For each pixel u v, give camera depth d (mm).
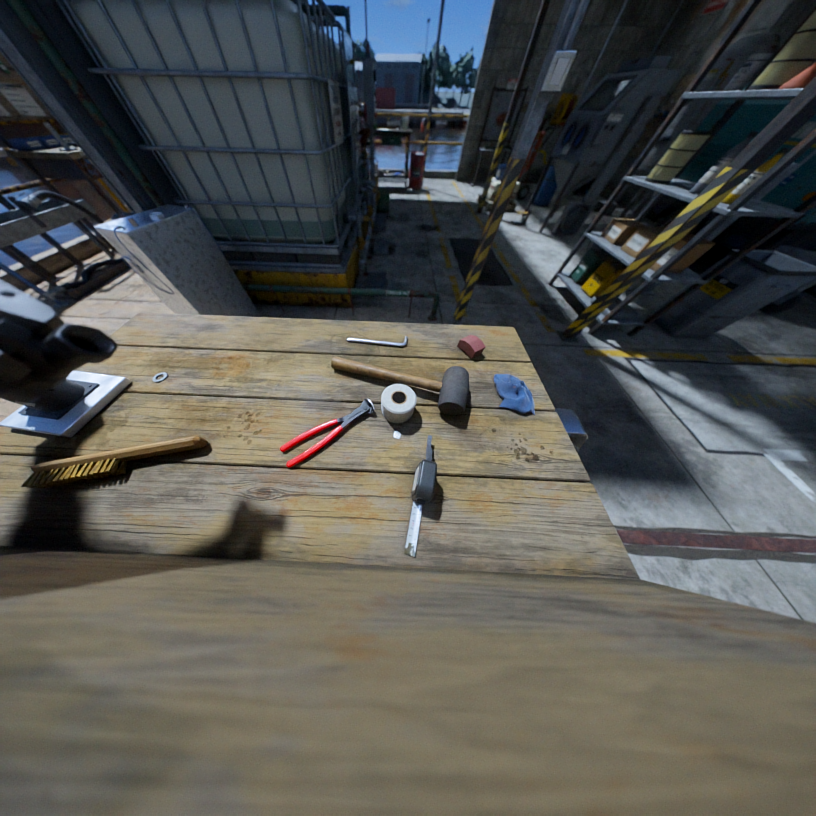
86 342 168
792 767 60
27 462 346
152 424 389
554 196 4741
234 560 264
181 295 1264
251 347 514
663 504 1080
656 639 126
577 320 1720
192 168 1251
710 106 2863
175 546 285
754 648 122
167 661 89
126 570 204
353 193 2121
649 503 1081
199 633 109
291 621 126
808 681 96
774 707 81
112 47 936
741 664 106
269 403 420
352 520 305
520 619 143
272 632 114
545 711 74
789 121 823
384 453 364
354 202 2182
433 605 159
